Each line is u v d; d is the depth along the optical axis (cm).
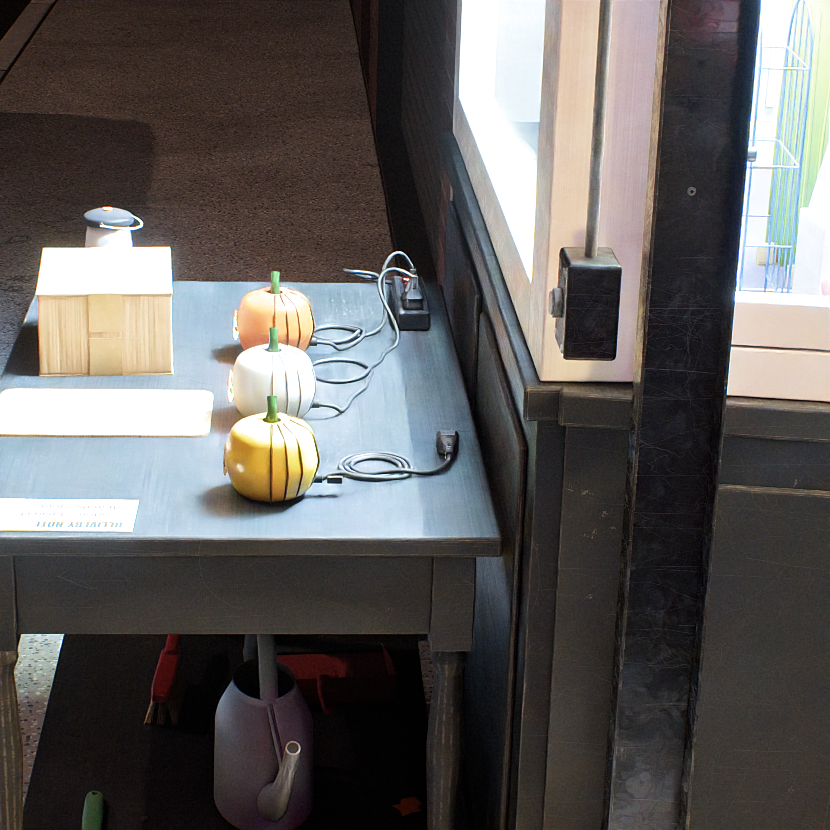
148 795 305.1
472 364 315.3
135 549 248.6
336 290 348.0
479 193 317.5
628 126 230.6
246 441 255.1
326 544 249.9
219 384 301.1
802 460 240.1
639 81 228.9
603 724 254.9
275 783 278.9
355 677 332.7
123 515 253.6
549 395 239.9
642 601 231.3
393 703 334.5
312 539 249.6
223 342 319.7
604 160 231.9
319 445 278.9
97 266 311.6
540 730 257.4
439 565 255.1
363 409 292.9
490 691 283.3
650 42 227.4
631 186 233.1
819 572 243.6
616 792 240.0
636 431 219.6
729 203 215.4
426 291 349.0
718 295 219.0
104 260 314.8
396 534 251.2
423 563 256.0
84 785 307.3
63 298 298.3
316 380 304.1
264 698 291.9
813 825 255.5
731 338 216.4
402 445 279.9
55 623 255.8
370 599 257.3
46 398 292.0
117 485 263.3
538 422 242.7
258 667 304.8
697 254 217.2
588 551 246.9
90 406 289.5
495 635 277.2
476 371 315.4
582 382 241.7
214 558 254.0
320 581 256.0
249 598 256.2
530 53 278.9
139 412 287.8
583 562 247.5
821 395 237.1
